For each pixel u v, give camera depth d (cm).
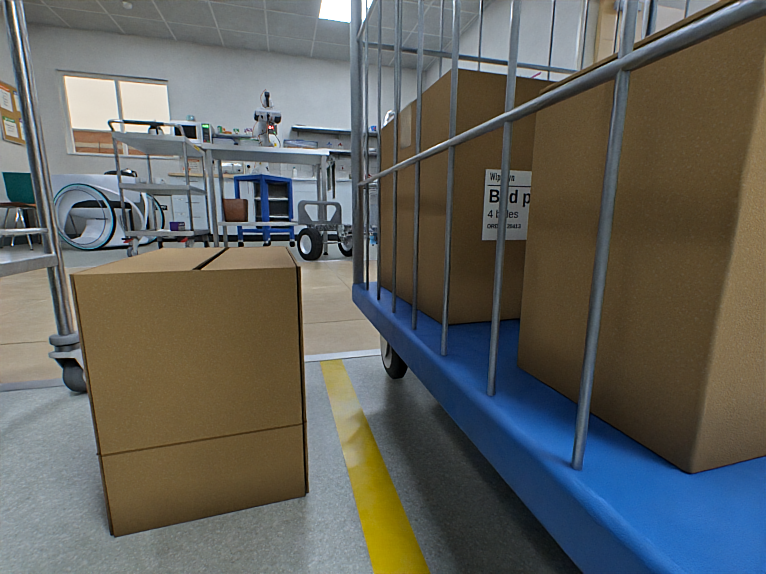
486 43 415.6
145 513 36.8
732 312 17.6
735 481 18.6
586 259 24.8
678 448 19.4
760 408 19.6
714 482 18.5
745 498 17.5
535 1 334.9
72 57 465.0
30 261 53.2
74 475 45.2
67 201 358.4
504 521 38.6
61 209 360.6
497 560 34.2
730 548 14.8
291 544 35.8
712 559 14.3
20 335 98.8
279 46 505.1
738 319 17.8
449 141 31.8
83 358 33.1
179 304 34.3
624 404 22.5
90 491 42.6
